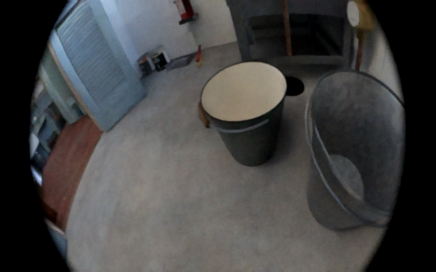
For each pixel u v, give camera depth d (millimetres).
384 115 196
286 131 528
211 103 472
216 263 344
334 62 521
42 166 2050
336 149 380
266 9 468
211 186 499
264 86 482
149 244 422
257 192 438
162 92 1024
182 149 638
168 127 759
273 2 438
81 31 547
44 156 2170
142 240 436
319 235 294
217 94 494
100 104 883
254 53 957
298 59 582
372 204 205
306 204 361
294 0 404
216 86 484
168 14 1076
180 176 561
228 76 492
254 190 445
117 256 405
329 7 360
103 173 734
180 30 1186
